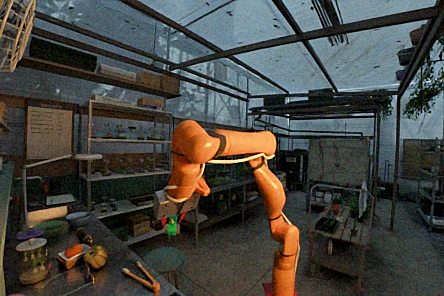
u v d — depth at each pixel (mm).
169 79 2651
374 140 5624
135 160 2674
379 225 3277
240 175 3662
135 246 2439
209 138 404
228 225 3320
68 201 1524
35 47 1483
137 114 2669
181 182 460
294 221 3541
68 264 721
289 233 739
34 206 1347
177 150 446
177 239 2723
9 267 695
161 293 650
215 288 1769
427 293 1628
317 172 3966
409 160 5098
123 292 638
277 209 722
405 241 2657
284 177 5826
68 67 1690
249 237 2885
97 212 2003
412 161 5054
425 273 1916
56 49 1609
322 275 1968
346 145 3661
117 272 741
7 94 1597
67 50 1682
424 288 1694
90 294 612
